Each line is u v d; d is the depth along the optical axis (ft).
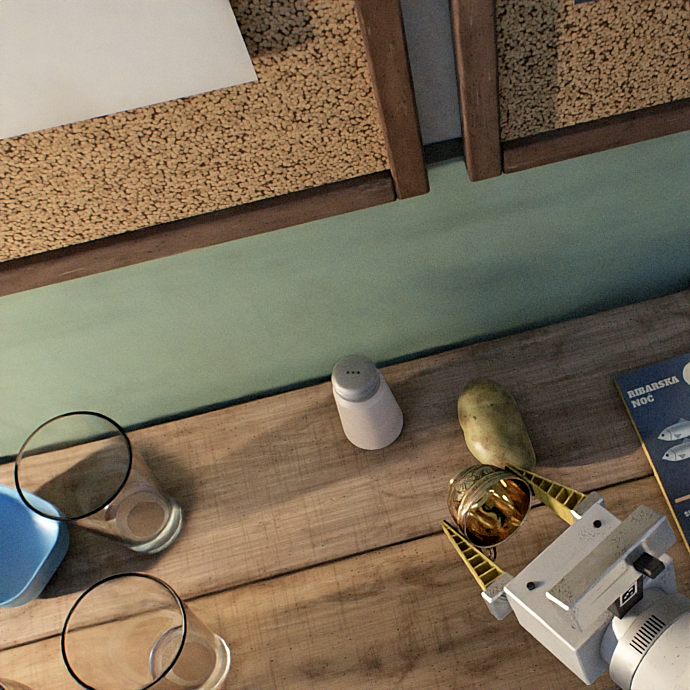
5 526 2.701
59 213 1.938
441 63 1.901
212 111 1.796
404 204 2.286
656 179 2.477
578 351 2.878
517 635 2.586
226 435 2.806
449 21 1.807
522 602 2.081
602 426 2.792
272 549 2.682
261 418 2.822
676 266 2.945
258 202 2.065
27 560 2.668
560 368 2.859
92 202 1.934
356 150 2.004
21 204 1.885
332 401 2.837
